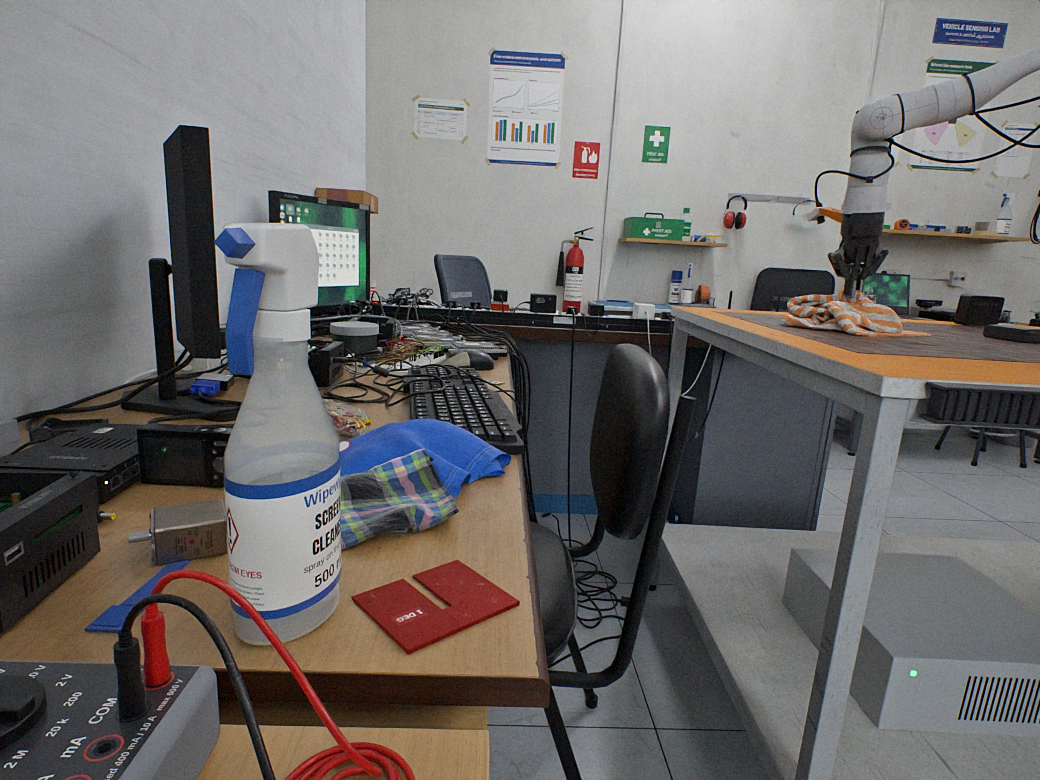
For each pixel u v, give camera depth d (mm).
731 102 3460
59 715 247
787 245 3654
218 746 291
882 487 758
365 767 257
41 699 247
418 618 395
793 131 3507
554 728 881
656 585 1898
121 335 985
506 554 493
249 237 313
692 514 2100
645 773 1197
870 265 1232
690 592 1437
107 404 821
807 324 1238
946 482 3018
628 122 3466
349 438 766
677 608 1778
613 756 1234
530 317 1906
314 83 1922
